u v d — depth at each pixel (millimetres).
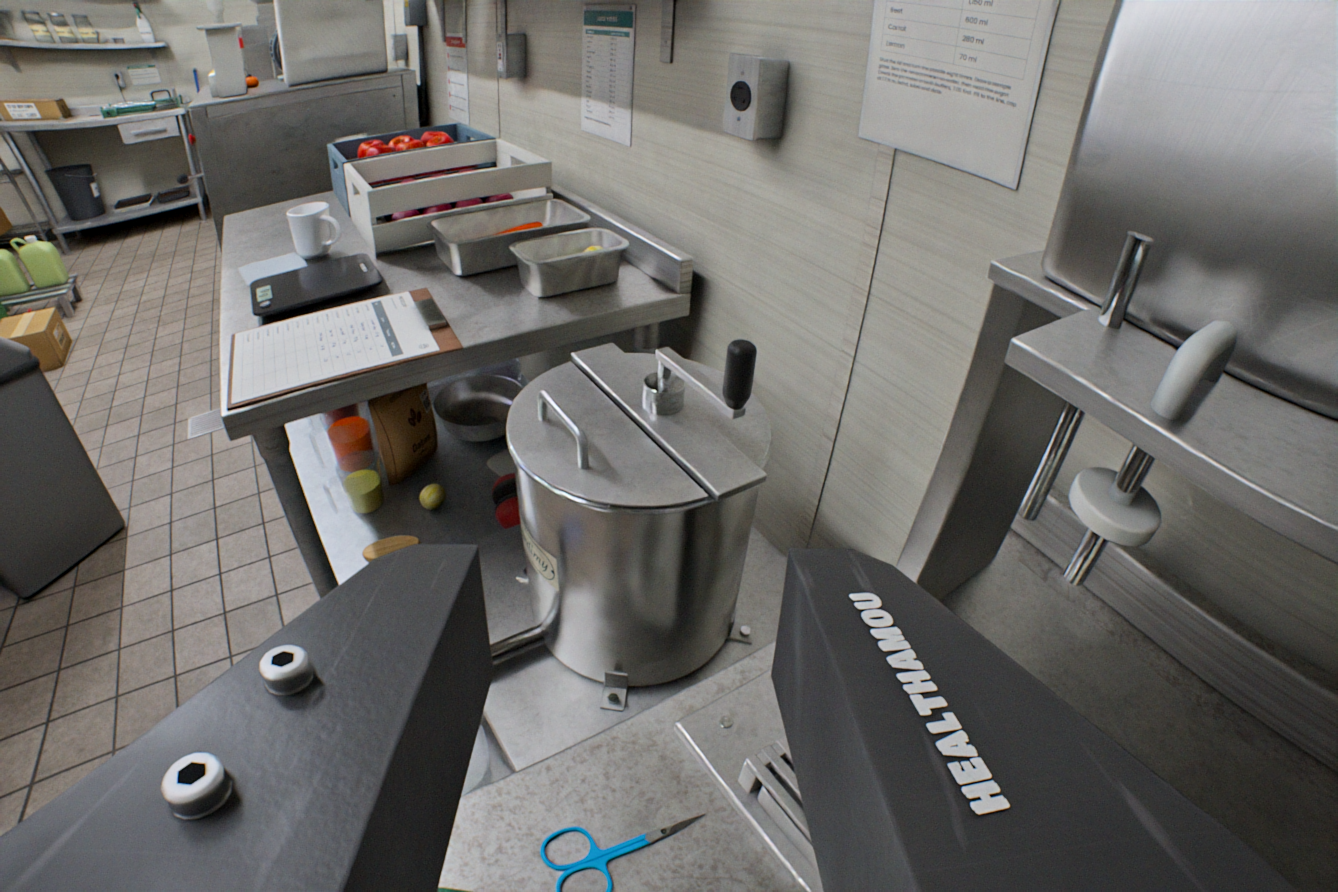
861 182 704
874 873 53
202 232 4118
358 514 1296
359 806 51
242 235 1264
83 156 3991
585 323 941
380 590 84
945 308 662
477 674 94
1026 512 318
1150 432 189
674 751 418
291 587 1614
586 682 771
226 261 1134
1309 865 327
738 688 448
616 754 415
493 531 1281
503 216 1162
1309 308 201
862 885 55
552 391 724
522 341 900
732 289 976
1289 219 199
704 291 1039
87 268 3611
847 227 746
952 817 50
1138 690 429
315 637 73
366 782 54
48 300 3172
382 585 85
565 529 630
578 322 934
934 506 421
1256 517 163
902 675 70
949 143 584
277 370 785
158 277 3422
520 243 997
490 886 334
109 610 1467
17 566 1416
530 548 708
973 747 58
